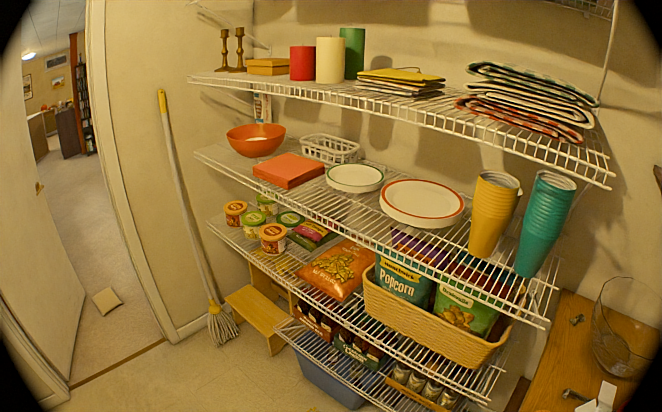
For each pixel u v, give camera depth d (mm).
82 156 4336
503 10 685
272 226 1262
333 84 829
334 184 949
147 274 1353
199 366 1486
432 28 853
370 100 635
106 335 1530
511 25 690
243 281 1902
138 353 1473
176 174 1285
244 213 1380
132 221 1225
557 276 829
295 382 1465
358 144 1166
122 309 1754
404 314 855
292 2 1161
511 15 676
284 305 1961
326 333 1264
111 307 1721
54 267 1403
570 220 758
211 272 1687
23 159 1150
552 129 480
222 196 1594
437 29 844
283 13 1215
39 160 4270
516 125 511
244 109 1516
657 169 482
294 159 1100
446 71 882
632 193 589
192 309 1650
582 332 644
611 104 570
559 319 705
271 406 1322
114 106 1018
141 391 1255
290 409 1316
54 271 1392
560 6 565
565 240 784
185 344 1605
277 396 1379
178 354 1533
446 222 776
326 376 1276
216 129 1437
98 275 1998
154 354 1497
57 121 3920
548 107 473
